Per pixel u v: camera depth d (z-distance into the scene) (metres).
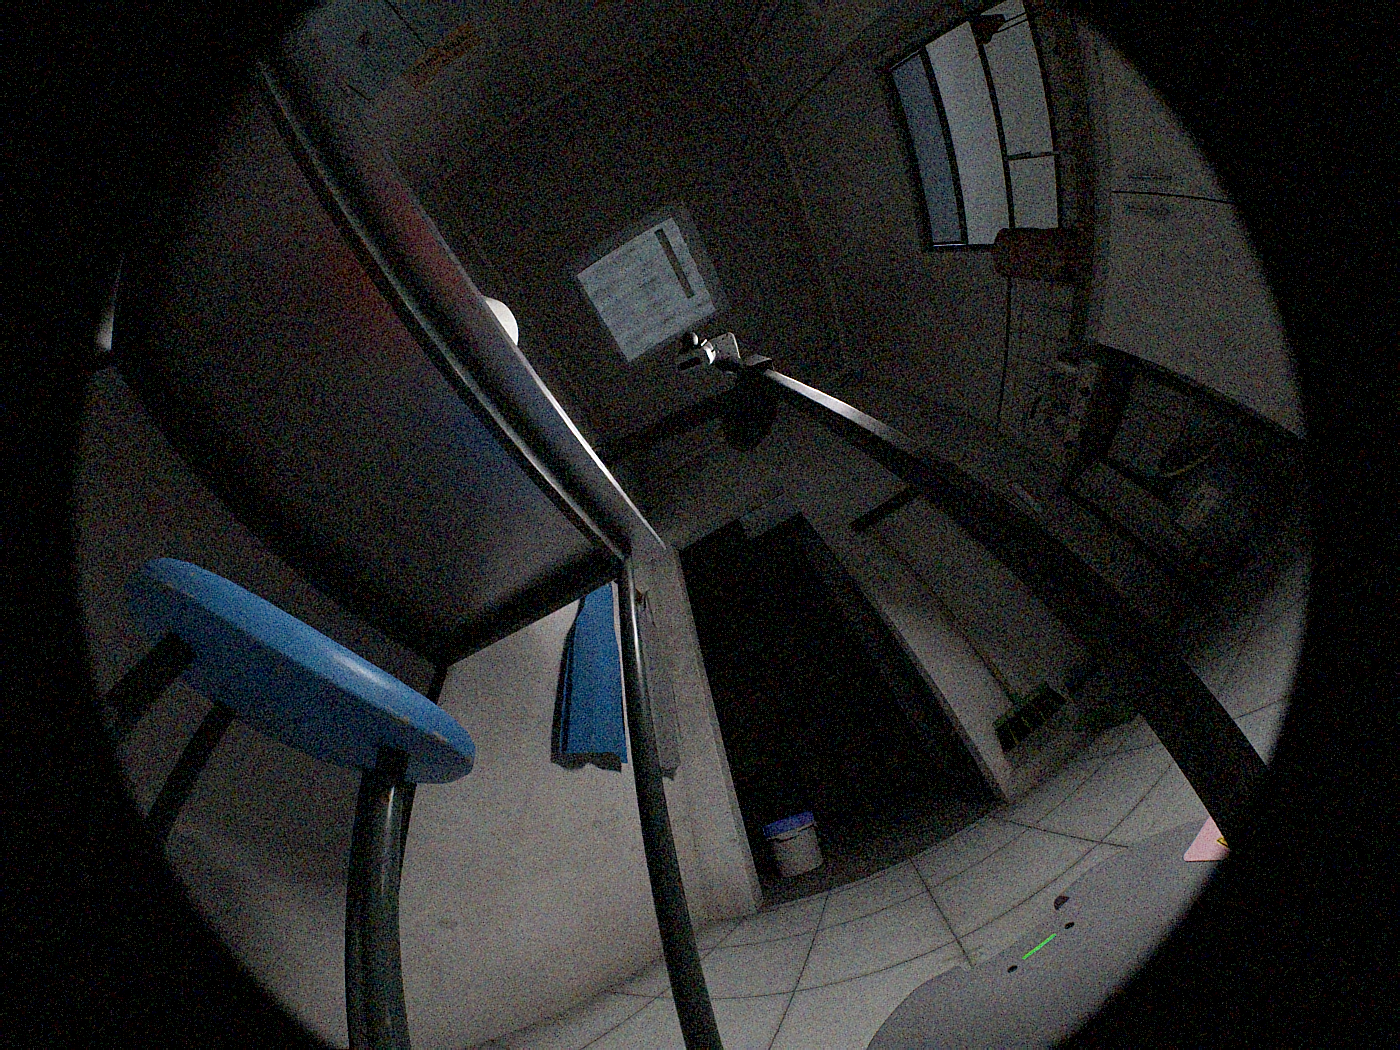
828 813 2.581
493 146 1.166
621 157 1.450
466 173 1.225
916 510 1.447
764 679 4.698
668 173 1.583
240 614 0.054
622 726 0.935
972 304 1.159
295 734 0.102
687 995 0.080
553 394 1.945
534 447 0.312
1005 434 1.371
